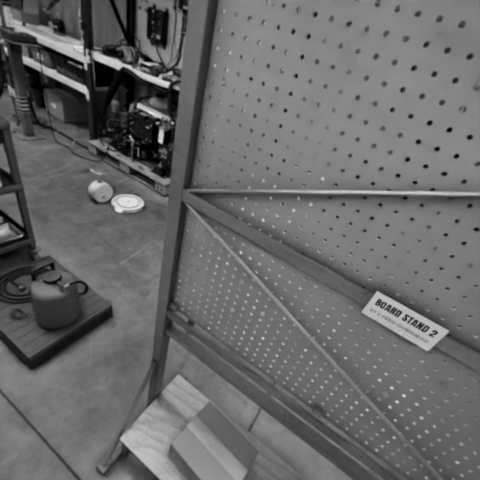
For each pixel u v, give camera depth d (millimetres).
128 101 3617
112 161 3198
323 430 705
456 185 385
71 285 1380
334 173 461
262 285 615
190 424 1043
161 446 1066
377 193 421
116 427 1256
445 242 419
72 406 1275
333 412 690
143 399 1373
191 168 608
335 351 613
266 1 412
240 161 541
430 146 382
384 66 373
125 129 2889
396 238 452
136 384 1418
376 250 476
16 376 1312
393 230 450
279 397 742
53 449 1146
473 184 375
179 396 1223
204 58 485
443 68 345
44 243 1999
